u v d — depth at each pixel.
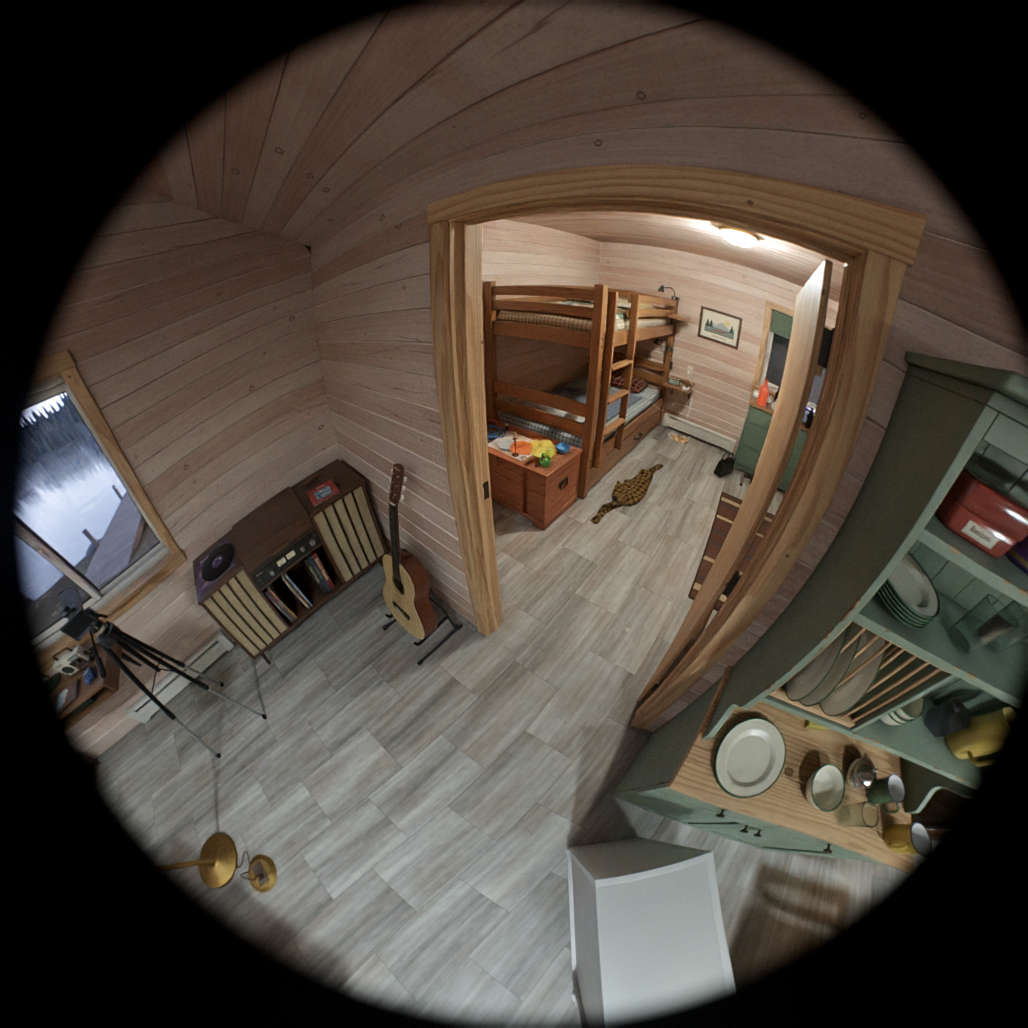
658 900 0.336
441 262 0.718
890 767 0.360
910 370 0.228
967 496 0.156
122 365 0.496
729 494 3.036
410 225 0.702
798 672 0.454
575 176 0.400
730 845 0.745
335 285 1.103
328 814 0.848
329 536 1.695
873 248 0.177
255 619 1.327
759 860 0.624
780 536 0.573
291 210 0.659
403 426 1.285
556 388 3.671
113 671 0.519
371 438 1.546
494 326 2.499
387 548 2.281
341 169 0.476
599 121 0.289
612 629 1.931
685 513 2.790
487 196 0.521
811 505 0.492
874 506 0.330
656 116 0.237
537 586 2.188
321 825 0.781
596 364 2.160
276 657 1.537
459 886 0.684
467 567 1.519
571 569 2.305
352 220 0.808
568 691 1.620
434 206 0.602
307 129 0.279
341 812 0.883
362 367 1.276
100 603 0.586
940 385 0.159
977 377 0.094
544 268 2.730
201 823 0.501
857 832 0.268
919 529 0.196
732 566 0.845
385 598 1.768
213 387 1.013
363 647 1.739
